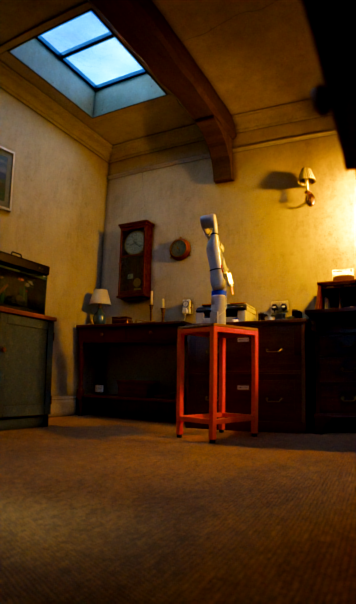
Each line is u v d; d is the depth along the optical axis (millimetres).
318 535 922
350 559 778
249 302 3542
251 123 3781
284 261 3464
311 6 369
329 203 3368
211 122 3530
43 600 619
